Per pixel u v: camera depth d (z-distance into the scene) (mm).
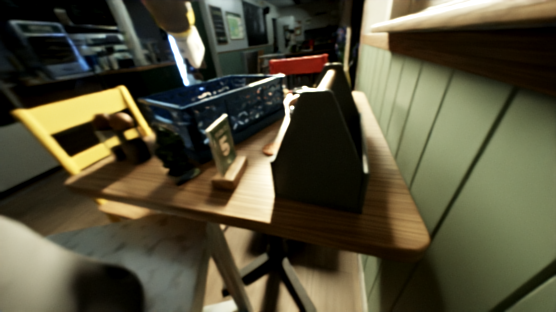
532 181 154
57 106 672
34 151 1892
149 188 349
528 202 156
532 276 150
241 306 660
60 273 203
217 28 4476
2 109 2770
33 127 613
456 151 246
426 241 205
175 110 354
